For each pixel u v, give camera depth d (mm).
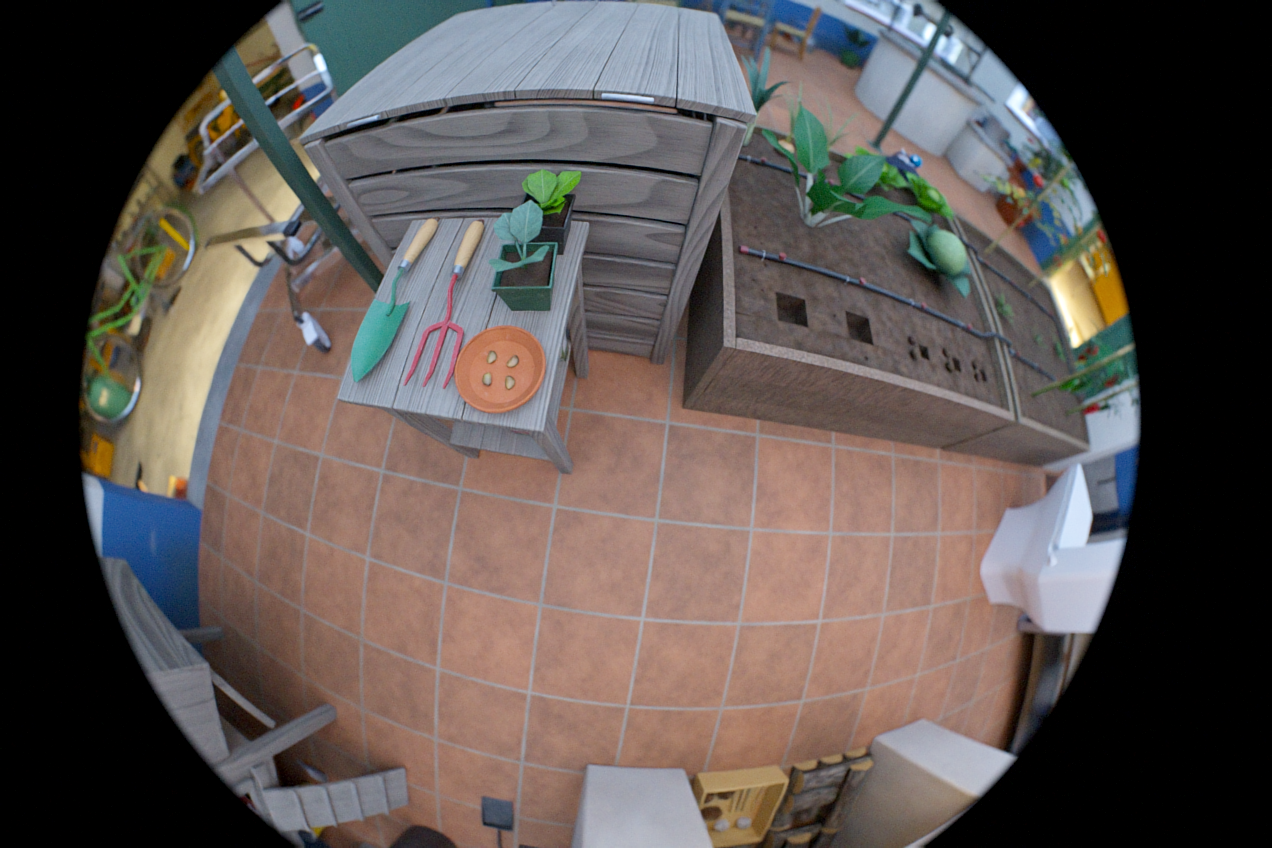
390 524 1025
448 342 520
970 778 305
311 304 1252
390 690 863
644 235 659
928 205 884
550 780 800
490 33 479
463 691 886
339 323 1222
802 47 2085
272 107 2236
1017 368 818
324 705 787
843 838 558
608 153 481
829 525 1055
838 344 786
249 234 644
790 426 1144
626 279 805
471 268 558
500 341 513
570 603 984
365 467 1072
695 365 1016
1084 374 498
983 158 1535
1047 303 967
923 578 991
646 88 373
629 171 520
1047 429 715
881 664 905
